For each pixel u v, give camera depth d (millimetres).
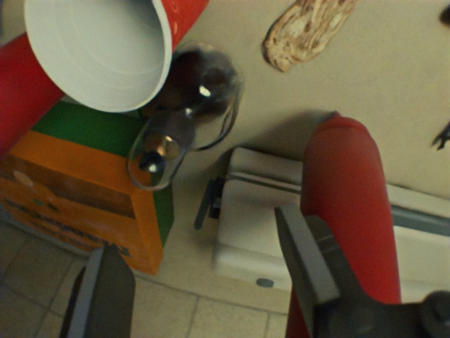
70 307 68
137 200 230
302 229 74
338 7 160
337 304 57
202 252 430
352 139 159
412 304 52
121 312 77
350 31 174
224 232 281
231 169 261
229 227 271
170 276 397
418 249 236
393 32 165
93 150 236
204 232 428
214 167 311
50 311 339
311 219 81
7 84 115
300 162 266
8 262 372
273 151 275
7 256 379
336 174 143
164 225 363
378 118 220
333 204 131
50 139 237
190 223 417
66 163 221
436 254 236
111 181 217
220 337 357
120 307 78
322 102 223
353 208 125
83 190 229
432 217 213
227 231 278
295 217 78
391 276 104
